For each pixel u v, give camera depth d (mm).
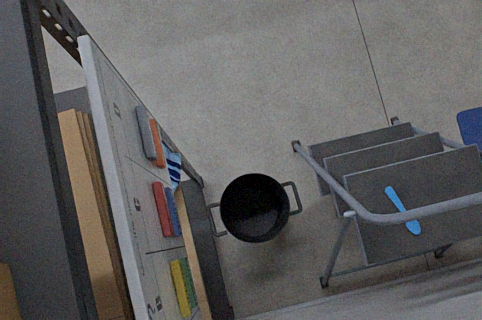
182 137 2265
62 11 523
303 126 2268
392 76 2296
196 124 2272
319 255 2196
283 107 2280
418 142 1771
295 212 1975
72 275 384
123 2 2347
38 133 396
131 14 2339
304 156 2009
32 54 412
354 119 2271
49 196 390
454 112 2273
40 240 386
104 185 773
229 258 2197
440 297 1648
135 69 2306
